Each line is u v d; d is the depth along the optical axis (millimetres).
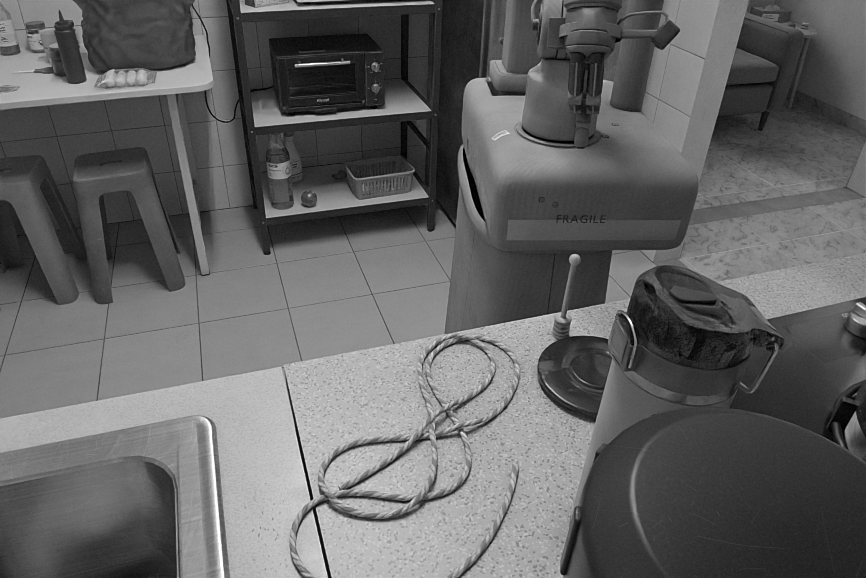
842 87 3928
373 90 2333
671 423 208
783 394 672
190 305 2233
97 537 622
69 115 2400
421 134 2632
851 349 737
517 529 541
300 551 517
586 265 973
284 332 2128
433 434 611
